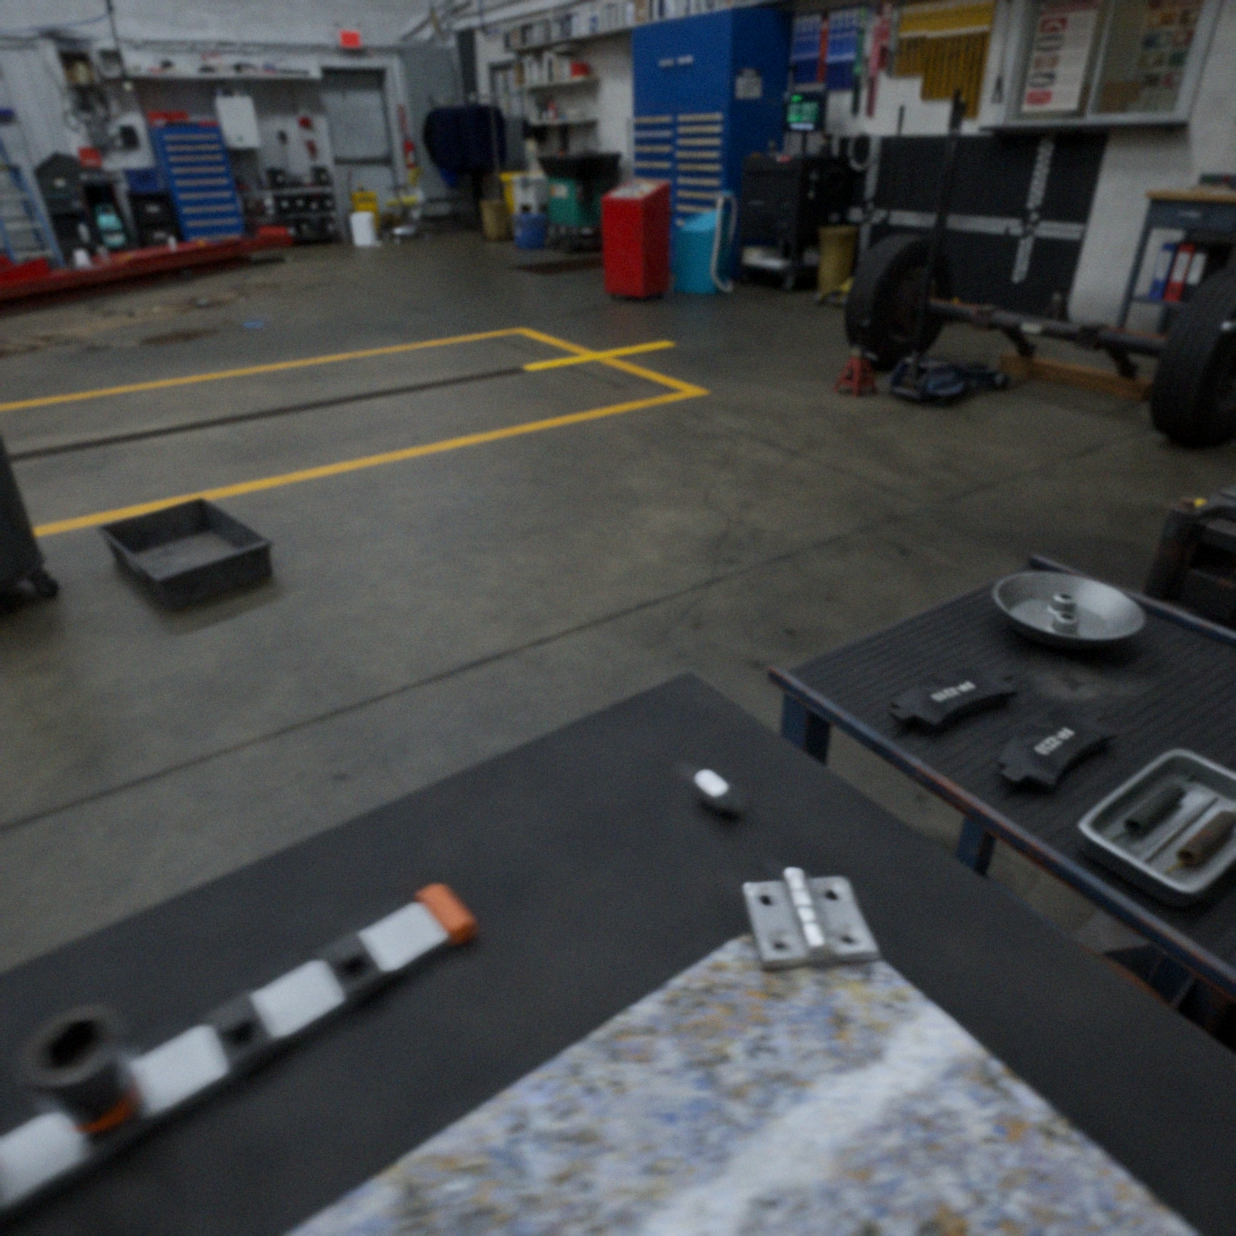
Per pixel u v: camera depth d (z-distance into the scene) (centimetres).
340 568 290.0
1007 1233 26.3
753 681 225.0
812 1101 30.0
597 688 223.9
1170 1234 26.1
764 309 685.8
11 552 259.5
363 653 241.8
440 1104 30.4
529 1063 31.6
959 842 127.5
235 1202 27.7
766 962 34.4
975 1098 29.9
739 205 783.8
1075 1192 27.2
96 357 587.8
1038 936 36.0
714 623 251.9
